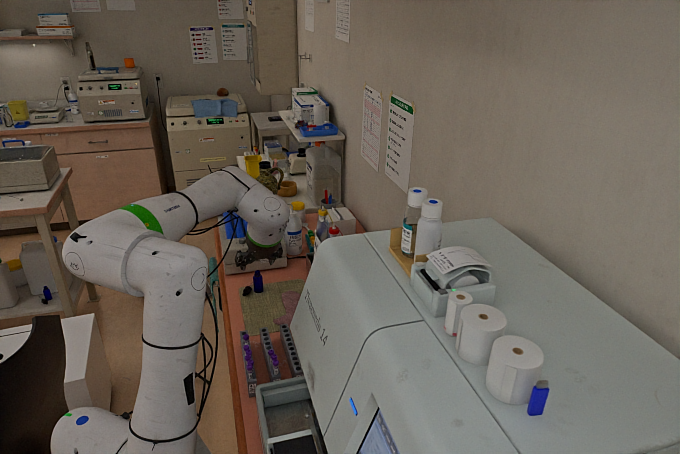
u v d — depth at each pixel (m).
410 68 1.462
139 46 3.934
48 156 2.387
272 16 2.886
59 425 0.948
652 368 0.625
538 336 0.681
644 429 0.538
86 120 3.474
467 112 1.178
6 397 1.065
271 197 1.231
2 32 3.445
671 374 0.616
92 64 3.588
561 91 0.864
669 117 0.670
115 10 3.779
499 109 1.050
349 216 2.009
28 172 2.285
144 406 0.845
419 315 0.723
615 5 0.734
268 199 1.223
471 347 0.620
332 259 0.884
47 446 1.293
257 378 1.290
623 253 0.774
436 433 0.534
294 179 2.653
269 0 2.843
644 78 0.701
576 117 0.837
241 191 1.222
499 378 0.563
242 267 1.475
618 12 0.730
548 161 0.919
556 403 0.571
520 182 1.009
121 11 3.793
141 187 3.775
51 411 1.295
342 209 2.072
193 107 3.656
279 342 1.422
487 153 1.115
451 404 0.569
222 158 3.768
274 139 4.485
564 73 0.852
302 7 2.756
